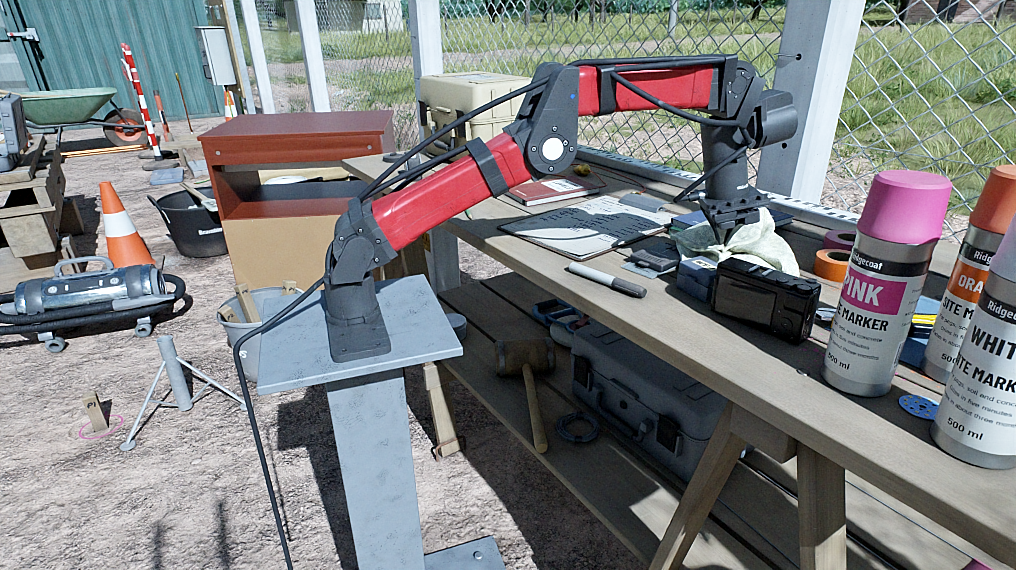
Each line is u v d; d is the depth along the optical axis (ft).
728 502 3.578
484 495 4.990
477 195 2.356
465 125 4.685
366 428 2.591
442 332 2.431
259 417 6.029
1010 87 22.077
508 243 3.375
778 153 4.568
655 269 2.944
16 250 8.459
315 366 2.216
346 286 2.357
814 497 2.043
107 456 5.553
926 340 2.305
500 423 5.853
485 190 2.354
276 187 8.661
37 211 8.405
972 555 3.222
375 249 2.309
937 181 1.717
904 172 1.815
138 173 15.584
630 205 3.903
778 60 4.387
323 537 4.631
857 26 4.182
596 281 2.868
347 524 4.741
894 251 1.772
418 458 5.420
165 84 22.891
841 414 1.912
